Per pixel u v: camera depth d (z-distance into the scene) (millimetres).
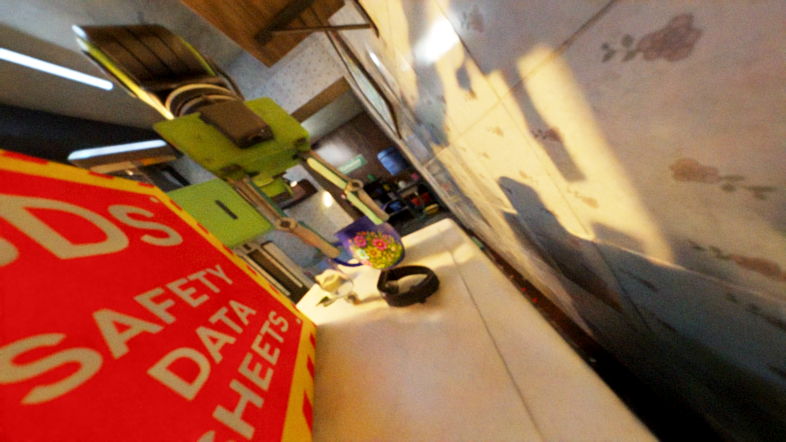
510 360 113
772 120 68
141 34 146
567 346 110
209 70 176
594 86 108
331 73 1540
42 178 118
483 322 144
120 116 1570
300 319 238
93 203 133
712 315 150
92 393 69
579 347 580
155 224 166
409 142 1084
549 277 515
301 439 117
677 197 112
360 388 141
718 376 197
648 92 91
